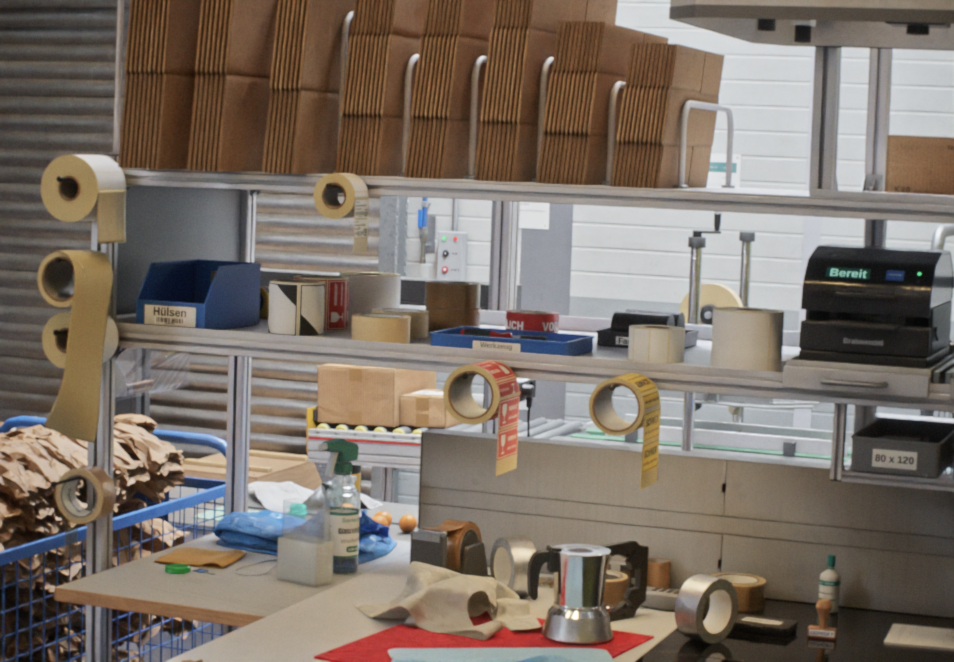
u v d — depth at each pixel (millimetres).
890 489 3667
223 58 3586
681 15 2757
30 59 8975
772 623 3501
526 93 3511
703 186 3715
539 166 3496
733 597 3432
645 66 3412
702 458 3794
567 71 3464
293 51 3570
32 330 9076
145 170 3768
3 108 9043
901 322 3477
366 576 3849
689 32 7960
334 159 3750
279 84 3586
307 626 3428
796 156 7843
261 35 3688
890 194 3265
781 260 7900
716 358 3486
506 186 3507
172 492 5874
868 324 3297
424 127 3568
